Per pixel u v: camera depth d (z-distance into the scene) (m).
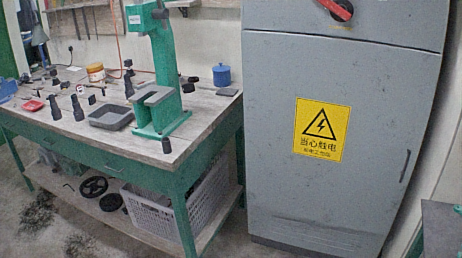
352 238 1.279
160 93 1.075
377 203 1.114
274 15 0.969
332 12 0.873
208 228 1.483
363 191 1.118
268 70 1.057
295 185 1.249
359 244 1.279
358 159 1.064
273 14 0.968
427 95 0.843
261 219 1.467
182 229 1.184
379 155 1.018
